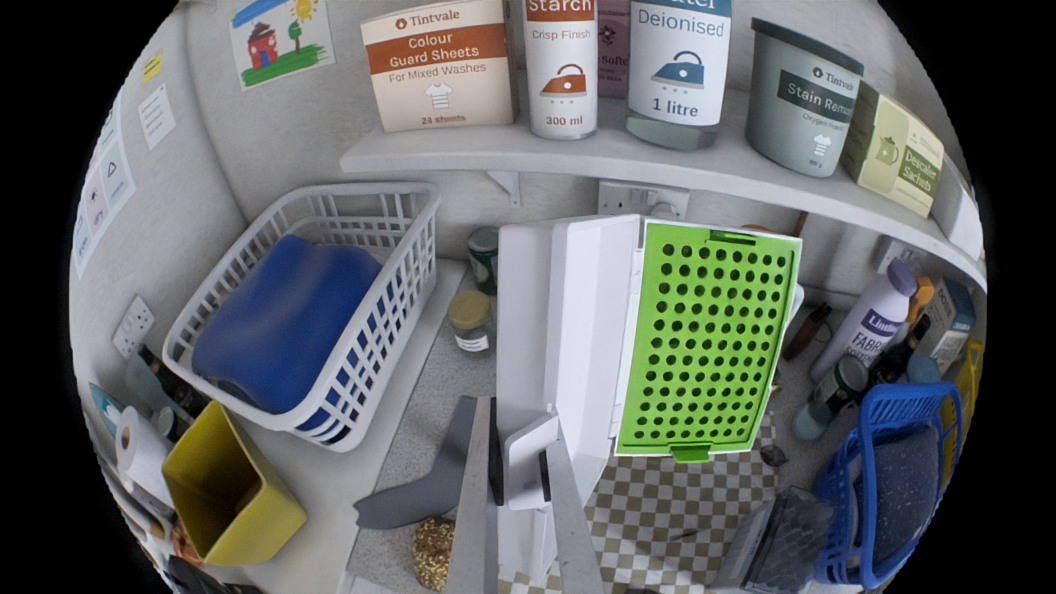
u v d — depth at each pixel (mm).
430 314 713
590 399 187
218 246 794
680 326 178
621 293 168
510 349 96
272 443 530
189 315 501
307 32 464
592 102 276
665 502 451
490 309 594
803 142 234
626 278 166
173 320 653
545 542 136
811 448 461
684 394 185
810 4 275
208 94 564
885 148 209
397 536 437
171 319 646
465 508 79
